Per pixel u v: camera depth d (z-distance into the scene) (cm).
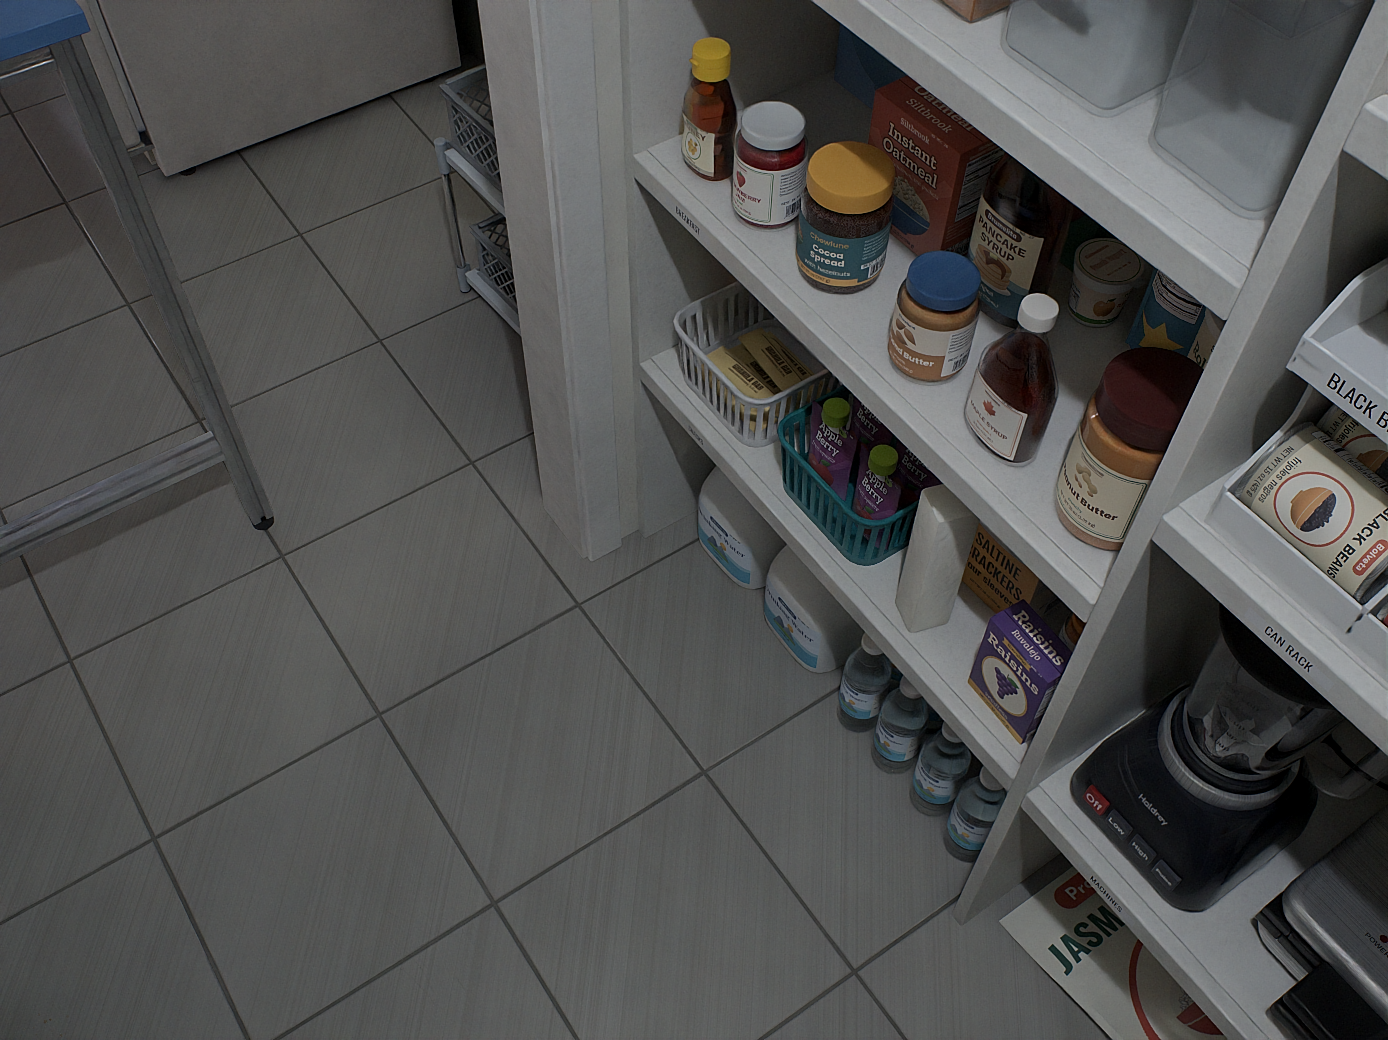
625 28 137.9
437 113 273.5
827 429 157.3
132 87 240.0
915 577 145.2
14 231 251.2
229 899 174.1
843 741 188.5
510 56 140.6
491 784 184.2
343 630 198.9
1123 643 121.3
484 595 202.8
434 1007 166.1
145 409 224.9
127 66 236.7
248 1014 165.4
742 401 161.5
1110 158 92.1
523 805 182.3
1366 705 92.1
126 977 168.0
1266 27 101.6
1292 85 97.3
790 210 140.4
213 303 240.1
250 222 253.2
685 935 171.7
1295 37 100.9
